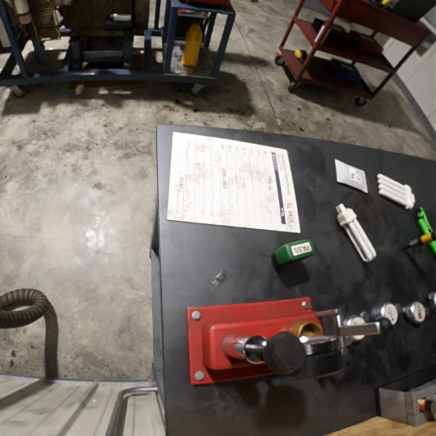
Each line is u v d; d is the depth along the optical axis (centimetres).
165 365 39.5
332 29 165.2
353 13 129.3
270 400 38.0
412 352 42.2
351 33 174.3
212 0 121.1
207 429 35.7
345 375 40.1
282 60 215.4
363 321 42.6
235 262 47.5
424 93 217.3
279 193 54.0
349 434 33.2
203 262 47.0
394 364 41.1
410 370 40.6
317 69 203.5
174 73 167.0
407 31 131.7
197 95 186.7
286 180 55.6
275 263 46.7
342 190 56.8
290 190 54.6
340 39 167.3
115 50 168.7
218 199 52.0
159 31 192.9
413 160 65.9
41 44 148.3
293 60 203.6
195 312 41.5
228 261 47.4
